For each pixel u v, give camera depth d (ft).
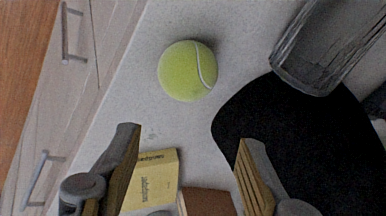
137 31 1.116
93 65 1.899
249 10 1.162
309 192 1.119
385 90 1.636
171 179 1.706
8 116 4.977
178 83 1.064
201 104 1.468
